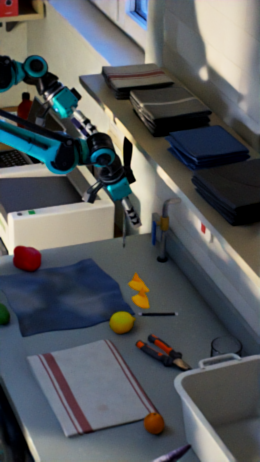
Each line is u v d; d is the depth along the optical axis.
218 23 2.909
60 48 4.241
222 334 3.053
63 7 4.133
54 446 2.608
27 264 3.234
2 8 4.253
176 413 2.740
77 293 3.193
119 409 2.733
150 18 3.347
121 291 3.219
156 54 3.341
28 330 3.012
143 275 3.303
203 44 3.015
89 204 3.564
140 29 3.694
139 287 3.235
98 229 3.589
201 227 3.158
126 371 2.872
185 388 2.622
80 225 3.555
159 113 2.843
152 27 3.341
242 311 3.015
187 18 3.091
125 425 2.689
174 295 3.215
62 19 4.049
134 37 3.756
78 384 2.813
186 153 2.669
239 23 2.796
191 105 2.901
